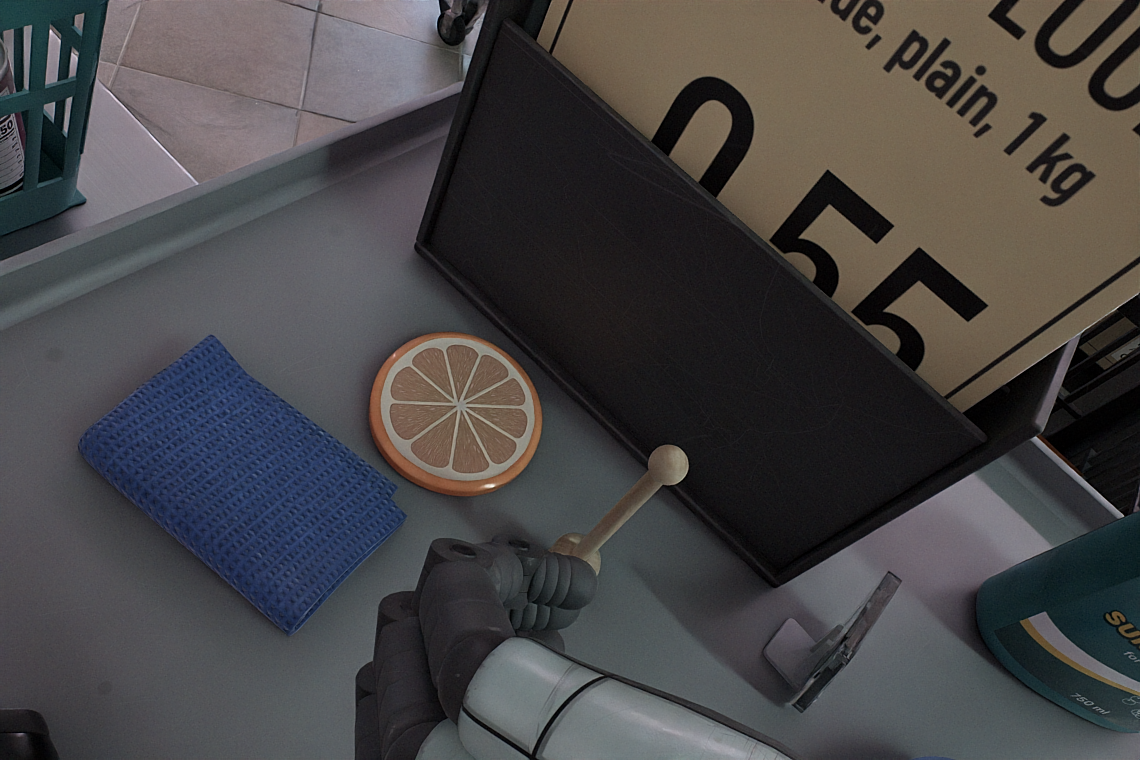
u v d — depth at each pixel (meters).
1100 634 0.340
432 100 0.423
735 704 0.327
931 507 0.427
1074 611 0.345
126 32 1.568
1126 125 0.210
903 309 0.275
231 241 0.359
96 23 0.486
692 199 0.285
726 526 0.365
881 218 0.263
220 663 0.269
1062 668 0.362
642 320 0.331
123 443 0.282
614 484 0.363
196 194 0.339
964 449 0.271
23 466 0.280
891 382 0.275
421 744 0.131
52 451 0.286
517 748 0.115
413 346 0.354
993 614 0.381
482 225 0.361
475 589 0.147
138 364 0.314
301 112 1.622
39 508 0.274
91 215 0.617
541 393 0.375
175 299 0.334
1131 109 0.207
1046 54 0.212
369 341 0.357
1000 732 0.366
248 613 0.280
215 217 0.357
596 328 0.351
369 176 0.409
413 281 0.383
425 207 0.371
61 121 0.592
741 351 0.308
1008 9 0.212
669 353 0.332
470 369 0.359
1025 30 0.212
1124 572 0.326
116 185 0.639
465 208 0.362
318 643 0.283
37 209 0.585
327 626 0.287
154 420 0.291
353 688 0.279
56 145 0.611
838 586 0.377
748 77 0.265
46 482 0.280
